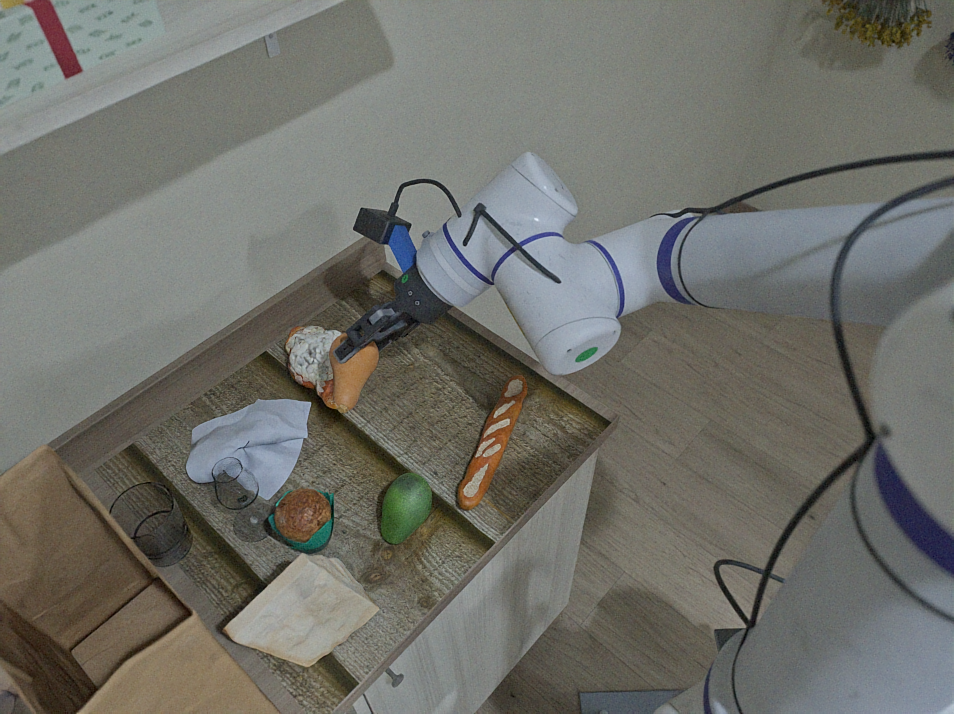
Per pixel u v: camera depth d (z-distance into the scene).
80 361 0.989
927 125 2.168
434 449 1.080
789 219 0.636
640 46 1.679
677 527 1.977
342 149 1.149
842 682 0.489
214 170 0.992
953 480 0.323
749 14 2.041
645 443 2.153
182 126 0.922
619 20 1.556
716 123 2.279
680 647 1.770
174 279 1.035
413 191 1.334
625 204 2.077
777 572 1.890
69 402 1.010
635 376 2.317
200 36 0.661
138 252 0.969
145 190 0.930
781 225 0.638
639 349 2.390
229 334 1.145
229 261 1.094
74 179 0.854
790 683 0.545
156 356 1.083
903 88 2.154
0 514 0.708
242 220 1.072
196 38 0.659
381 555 0.972
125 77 0.618
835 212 0.595
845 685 0.488
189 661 0.640
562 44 1.445
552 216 0.840
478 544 0.981
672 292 0.796
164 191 0.951
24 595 0.791
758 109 2.503
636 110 1.829
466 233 0.863
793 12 2.242
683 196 2.393
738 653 0.674
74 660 0.878
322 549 0.979
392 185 1.282
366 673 0.874
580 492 1.277
